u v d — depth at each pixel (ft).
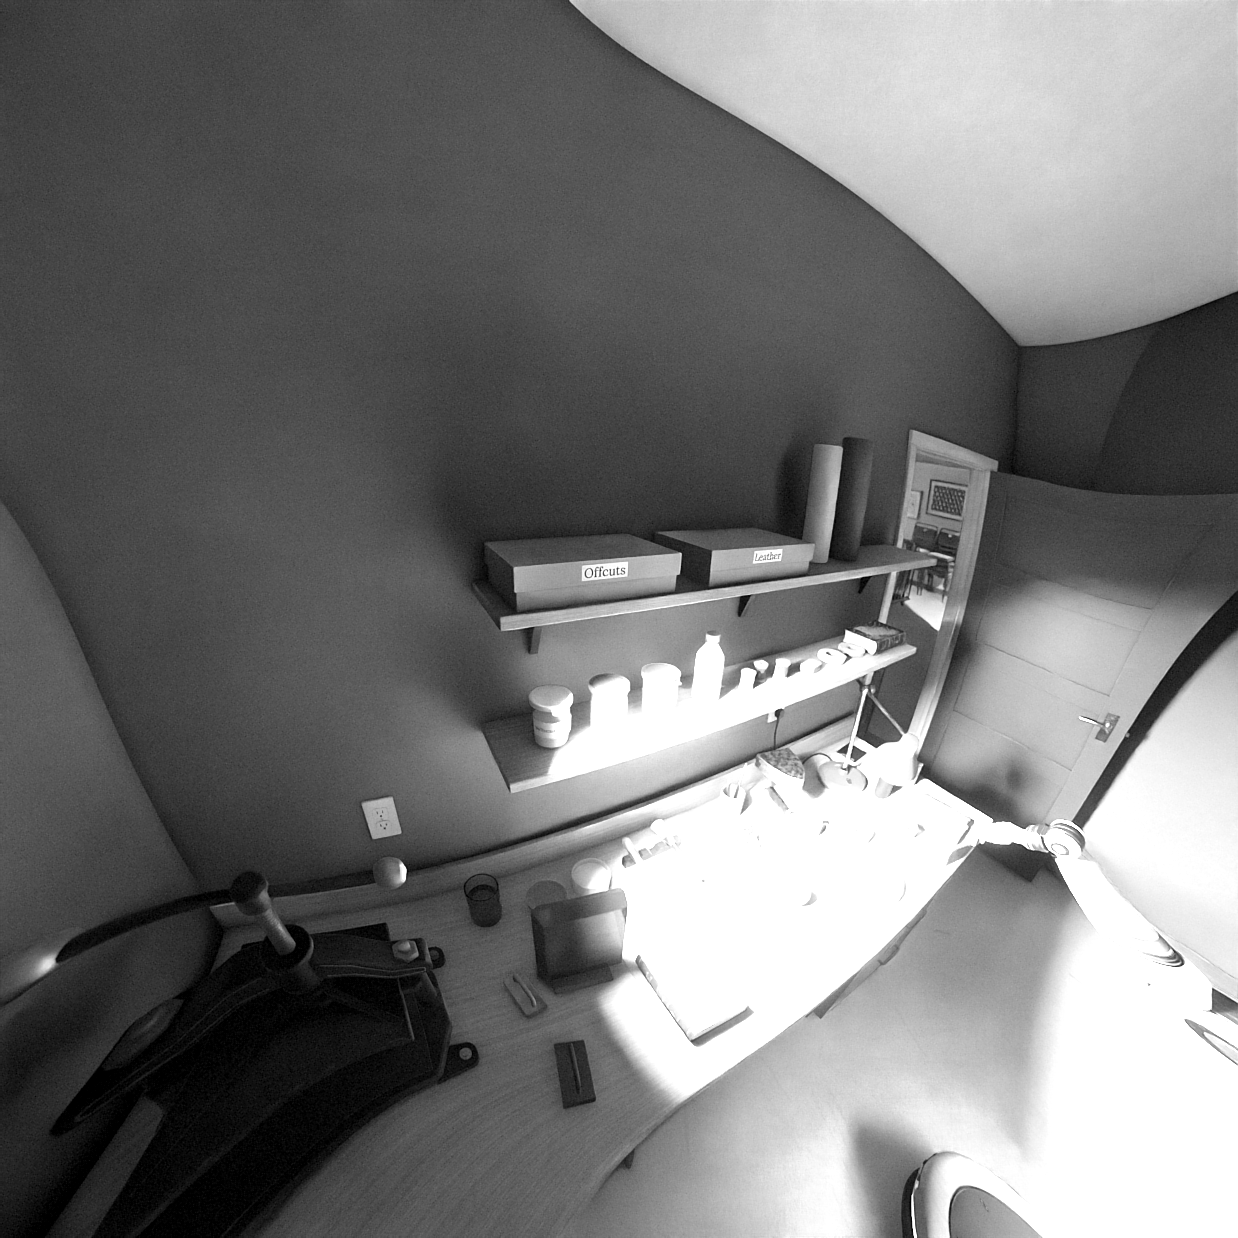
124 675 1.871
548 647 3.194
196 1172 1.327
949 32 1.985
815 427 3.807
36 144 1.323
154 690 1.987
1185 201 3.076
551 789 3.598
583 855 3.794
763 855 3.785
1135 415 4.756
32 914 1.451
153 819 2.060
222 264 1.588
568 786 3.673
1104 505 4.462
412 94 1.689
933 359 4.513
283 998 1.722
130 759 1.971
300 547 2.265
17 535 1.503
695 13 1.883
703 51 2.040
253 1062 1.500
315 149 1.597
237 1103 1.415
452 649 2.866
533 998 2.334
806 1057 3.673
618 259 2.580
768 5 1.856
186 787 2.194
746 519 3.718
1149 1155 3.395
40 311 1.388
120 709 1.891
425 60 1.669
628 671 3.599
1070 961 4.428
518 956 2.793
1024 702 5.872
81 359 1.455
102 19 1.332
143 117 1.380
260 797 2.479
